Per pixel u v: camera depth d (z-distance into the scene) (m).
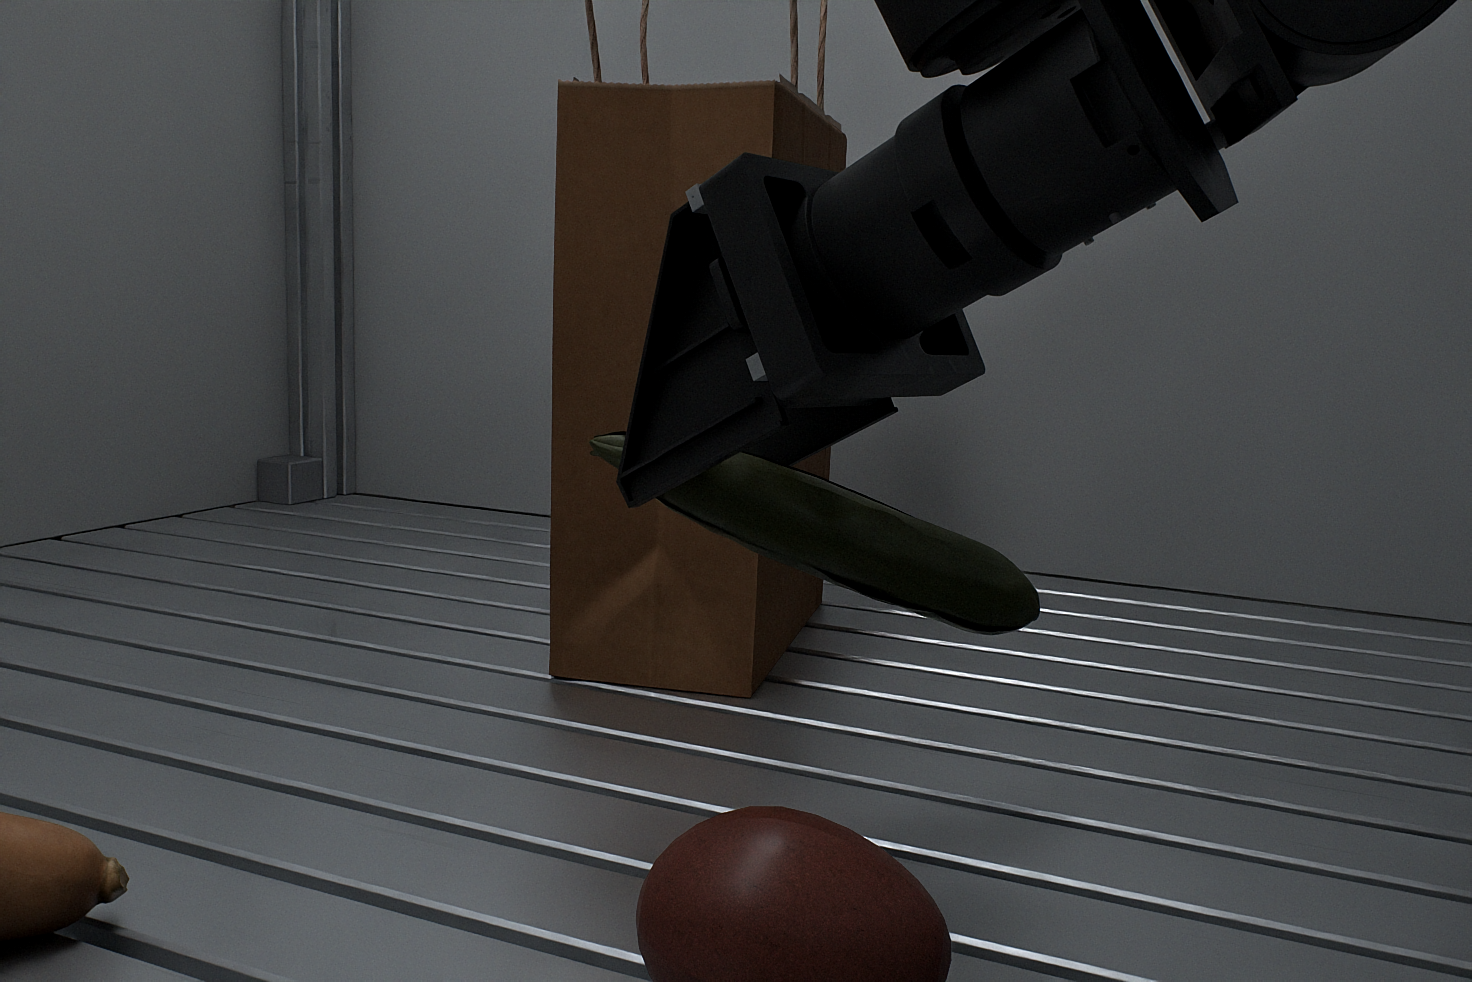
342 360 1.101
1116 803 0.490
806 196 0.394
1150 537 0.867
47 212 0.873
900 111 0.897
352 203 1.092
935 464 0.920
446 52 1.038
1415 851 0.456
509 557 0.891
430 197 1.062
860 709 0.590
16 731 0.523
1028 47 0.351
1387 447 0.803
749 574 0.591
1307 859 0.446
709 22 0.945
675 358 0.420
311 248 1.068
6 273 0.850
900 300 0.382
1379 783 0.521
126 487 0.954
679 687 0.607
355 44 1.072
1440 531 0.797
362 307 1.104
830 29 0.910
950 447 0.914
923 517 0.928
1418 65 0.770
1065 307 0.870
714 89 0.570
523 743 0.531
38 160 0.863
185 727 0.535
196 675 0.605
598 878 0.412
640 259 0.591
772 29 0.927
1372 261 0.793
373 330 1.103
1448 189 0.772
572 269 0.591
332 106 1.071
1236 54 0.324
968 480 0.912
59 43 0.869
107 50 0.904
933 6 0.342
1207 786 0.510
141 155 0.939
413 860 0.420
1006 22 0.344
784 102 0.572
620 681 0.613
